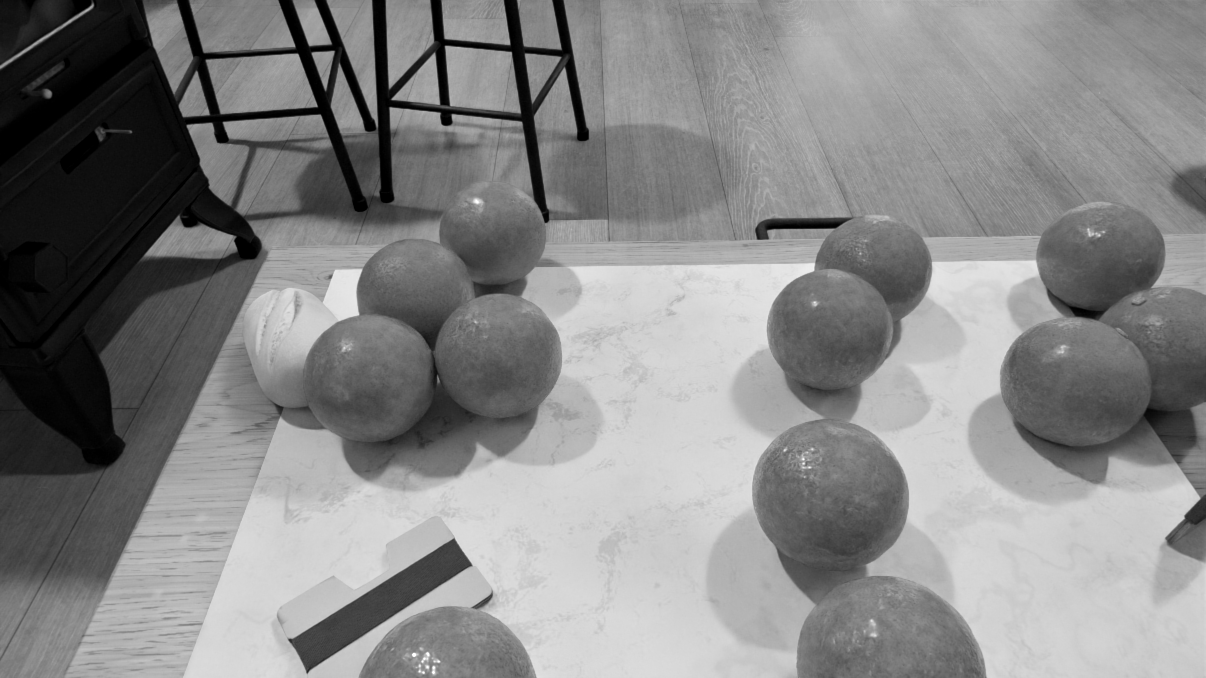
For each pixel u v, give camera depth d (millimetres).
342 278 598
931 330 552
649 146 1636
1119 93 1798
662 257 617
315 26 2111
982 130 1677
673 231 1414
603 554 423
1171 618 395
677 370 525
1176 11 2153
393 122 1718
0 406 1114
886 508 371
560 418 494
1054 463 466
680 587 409
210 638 390
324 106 1341
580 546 427
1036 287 586
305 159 1605
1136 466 464
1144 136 1654
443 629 315
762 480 394
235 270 1339
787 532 381
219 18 2156
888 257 503
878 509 369
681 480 459
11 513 982
